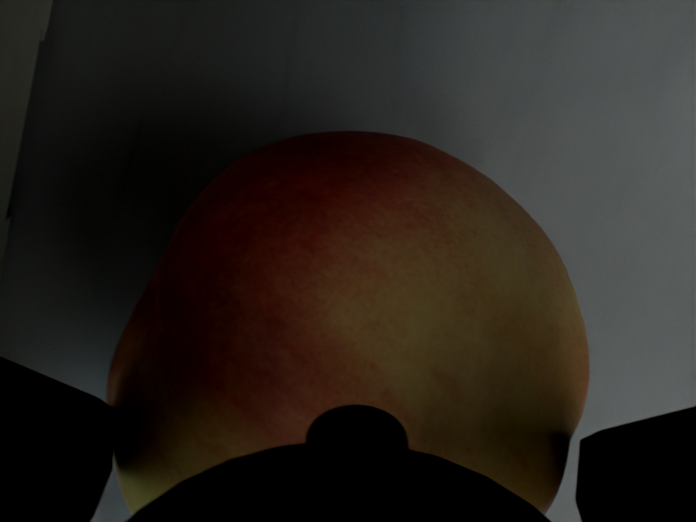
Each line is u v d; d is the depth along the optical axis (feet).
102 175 0.863
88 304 0.878
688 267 0.890
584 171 0.875
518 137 0.869
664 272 0.890
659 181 0.878
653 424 0.605
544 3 0.854
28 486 0.589
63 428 0.626
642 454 0.617
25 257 0.870
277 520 0.326
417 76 0.859
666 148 0.874
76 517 0.654
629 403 0.905
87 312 0.879
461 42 0.856
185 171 0.864
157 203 0.867
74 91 0.852
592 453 0.688
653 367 0.901
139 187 0.865
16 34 0.748
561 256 0.885
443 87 0.861
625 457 0.637
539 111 0.867
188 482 0.390
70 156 0.859
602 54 0.862
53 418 0.612
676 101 0.869
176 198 0.867
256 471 0.373
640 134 0.872
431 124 0.865
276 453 0.387
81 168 0.861
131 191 0.865
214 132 0.860
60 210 0.866
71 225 0.868
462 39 0.856
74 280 0.874
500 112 0.866
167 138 0.860
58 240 0.869
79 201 0.865
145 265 0.874
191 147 0.862
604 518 0.662
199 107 0.857
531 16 0.855
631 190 0.879
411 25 0.853
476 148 0.869
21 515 0.584
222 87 0.855
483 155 0.870
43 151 0.858
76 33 0.846
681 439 0.575
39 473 0.601
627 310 0.893
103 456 0.697
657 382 0.903
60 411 0.620
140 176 0.864
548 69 0.862
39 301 0.876
